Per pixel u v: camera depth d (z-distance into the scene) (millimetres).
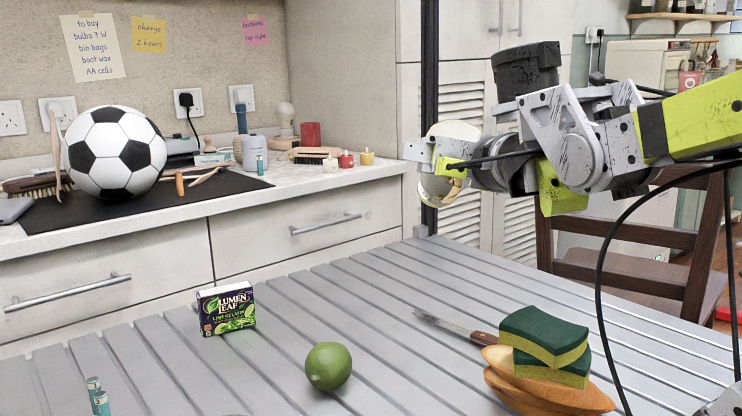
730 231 460
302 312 951
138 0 1462
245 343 855
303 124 1593
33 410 706
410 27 1381
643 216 2477
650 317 901
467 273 1096
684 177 378
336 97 1622
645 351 803
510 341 659
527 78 489
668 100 348
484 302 973
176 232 1093
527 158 476
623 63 2863
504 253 1863
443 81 1498
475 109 1623
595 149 406
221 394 729
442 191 751
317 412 687
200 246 1133
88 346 859
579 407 619
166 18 1517
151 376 774
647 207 2486
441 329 881
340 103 1612
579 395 621
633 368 766
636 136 380
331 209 1336
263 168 1365
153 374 779
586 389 625
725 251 3068
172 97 1571
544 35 1752
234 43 1658
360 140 1575
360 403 703
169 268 1099
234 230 1176
